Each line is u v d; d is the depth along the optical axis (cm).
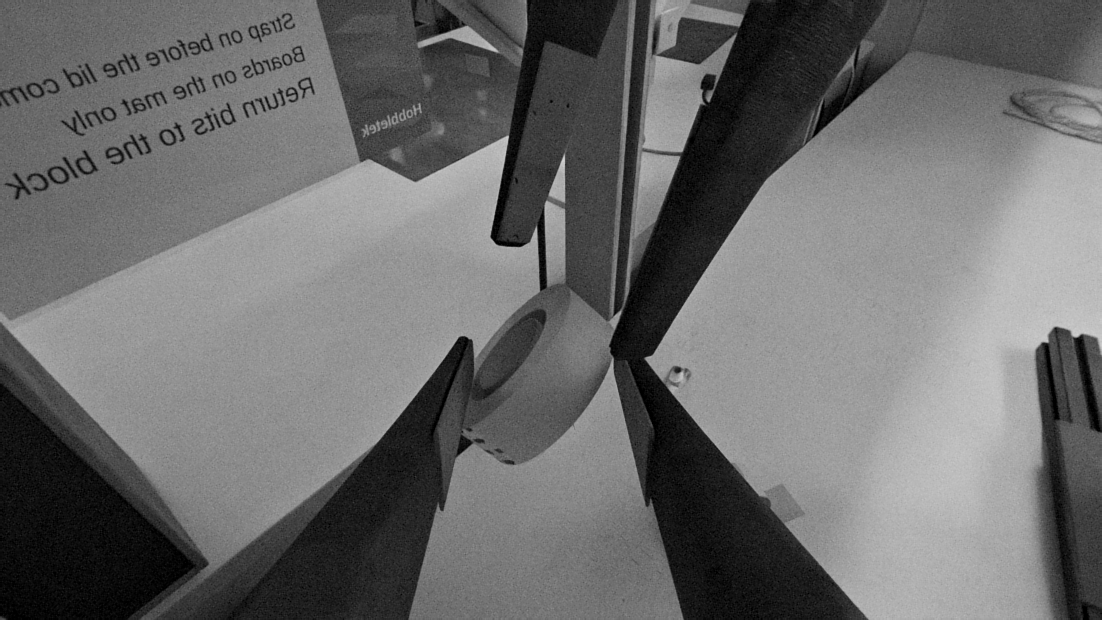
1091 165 96.0
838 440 56.2
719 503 9.1
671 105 114.0
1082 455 49.3
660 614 44.5
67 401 42.3
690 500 9.5
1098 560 42.7
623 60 48.3
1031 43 142.6
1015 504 51.2
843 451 55.3
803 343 65.9
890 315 69.3
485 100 115.2
